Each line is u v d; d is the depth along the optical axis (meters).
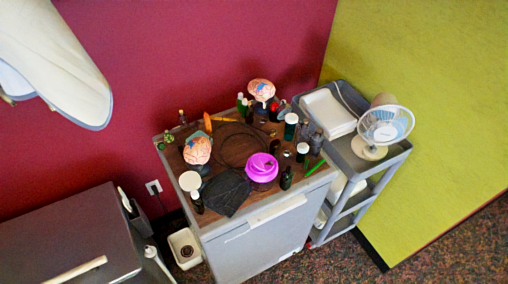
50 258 1.002
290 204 1.052
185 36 1.049
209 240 1.021
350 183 1.176
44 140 1.089
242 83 1.354
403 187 1.369
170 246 1.762
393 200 1.468
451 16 0.891
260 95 1.155
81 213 1.095
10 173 1.124
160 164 1.502
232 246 1.170
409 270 1.835
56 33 0.433
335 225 1.838
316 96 1.298
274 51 1.302
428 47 0.993
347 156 1.215
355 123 1.242
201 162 0.989
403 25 1.041
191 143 0.976
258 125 1.223
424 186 1.255
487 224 2.020
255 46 1.231
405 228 1.474
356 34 1.246
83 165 1.266
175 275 1.782
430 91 1.052
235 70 1.276
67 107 0.478
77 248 1.023
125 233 1.057
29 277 0.967
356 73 1.338
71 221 1.076
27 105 0.965
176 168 1.097
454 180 1.113
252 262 1.500
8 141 1.026
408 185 1.335
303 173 1.099
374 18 1.135
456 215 1.170
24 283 0.956
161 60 1.074
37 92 0.463
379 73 1.222
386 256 1.724
